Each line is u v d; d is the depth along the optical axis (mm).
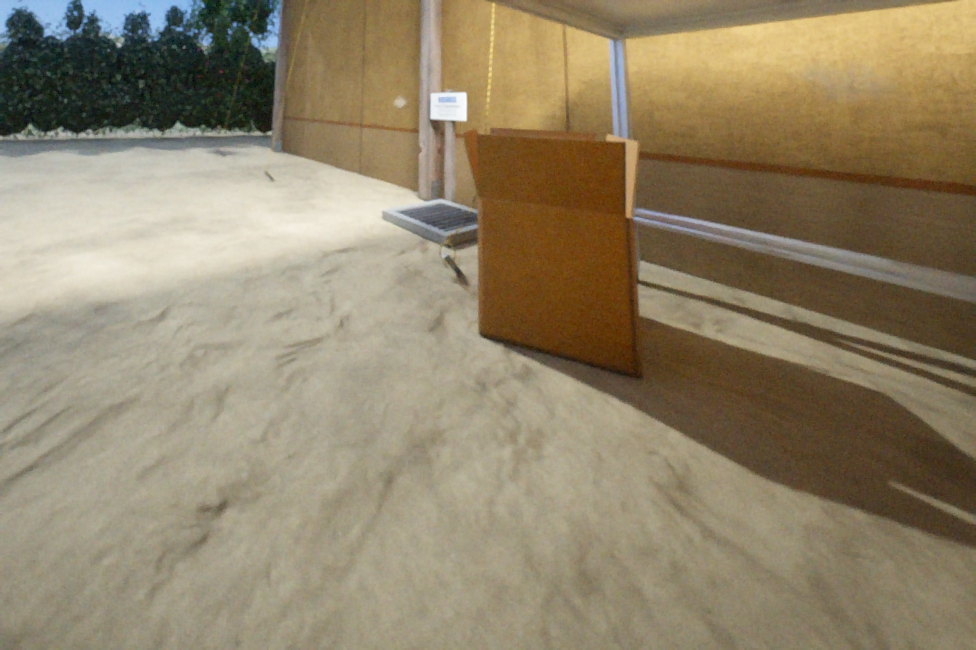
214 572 397
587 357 739
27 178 2271
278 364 722
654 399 658
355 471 512
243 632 352
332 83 3202
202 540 425
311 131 3457
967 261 805
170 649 339
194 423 581
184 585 385
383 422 592
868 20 943
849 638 359
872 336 868
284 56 4043
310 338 803
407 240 1412
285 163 3148
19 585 381
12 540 420
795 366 758
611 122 1397
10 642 341
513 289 807
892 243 886
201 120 5094
